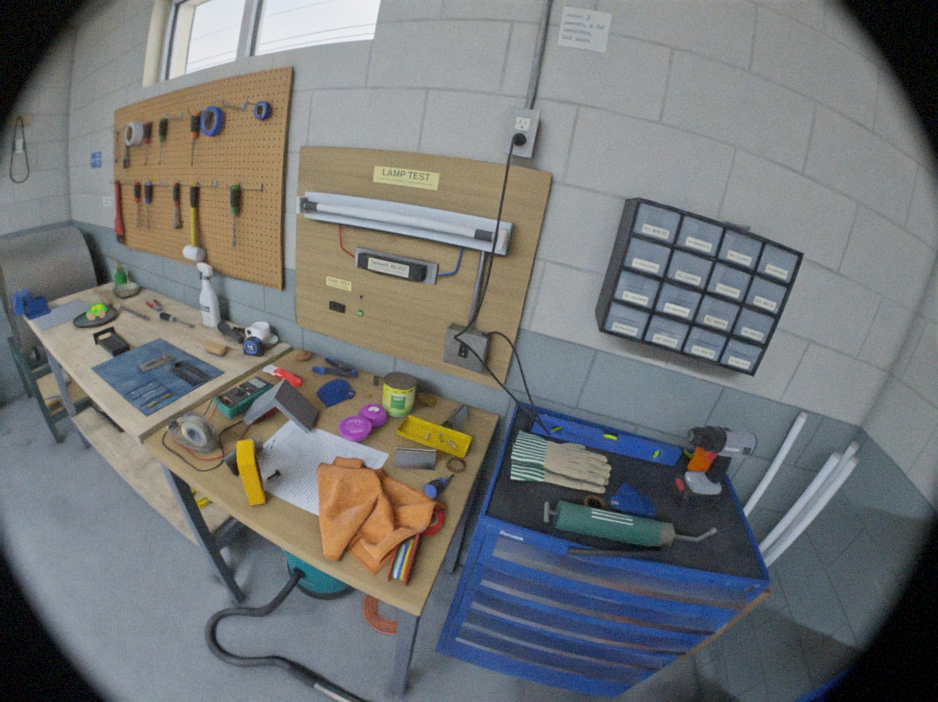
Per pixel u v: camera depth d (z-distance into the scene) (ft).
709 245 1.980
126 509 3.950
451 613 2.704
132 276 5.014
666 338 2.285
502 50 2.334
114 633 2.347
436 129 2.733
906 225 1.638
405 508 2.194
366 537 1.989
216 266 4.008
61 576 2.528
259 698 2.465
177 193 3.747
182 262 4.231
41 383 4.744
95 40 3.481
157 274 4.681
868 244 1.865
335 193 3.147
